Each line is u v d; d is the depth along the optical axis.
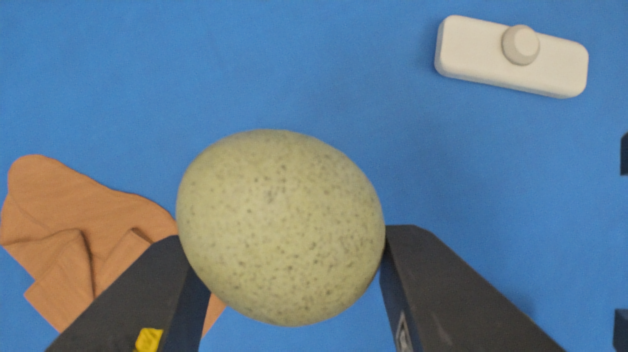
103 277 0.317
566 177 0.331
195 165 0.095
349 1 0.323
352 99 0.326
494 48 0.303
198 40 0.323
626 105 0.329
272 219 0.089
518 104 0.328
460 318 0.093
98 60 0.322
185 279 0.108
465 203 0.331
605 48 0.327
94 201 0.323
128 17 0.321
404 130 0.328
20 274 0.330
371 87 0.326
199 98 0.325
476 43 0.303
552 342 0.085
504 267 0.334
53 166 0.323
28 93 0.323
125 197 0.325
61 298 0.321
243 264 0.090
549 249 0.334
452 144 0.329
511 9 0.324
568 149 0.330
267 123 0.326
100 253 0.325
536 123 0.329
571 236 0.334
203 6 0.322
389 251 0.120
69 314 0.322
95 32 0.321
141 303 0.099
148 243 0.320
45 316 0.321
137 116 0.325
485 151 0.329
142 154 0.326
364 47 0.325
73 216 0.324
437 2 0.324
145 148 0.326
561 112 0.329
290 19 0.323
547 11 0.325
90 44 0.322
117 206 0.324
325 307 0.106
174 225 0.327
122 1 0.320
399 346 0.108
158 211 0.326
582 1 0.325
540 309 0.336
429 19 0.324
